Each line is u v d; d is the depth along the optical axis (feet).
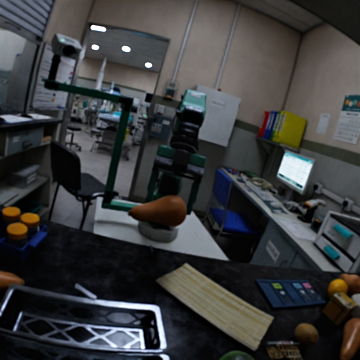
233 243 8.539
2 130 3.252
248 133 9.197
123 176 12.740
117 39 17.285
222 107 7.962
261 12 7.676
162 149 1.615
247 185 7.235
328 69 6.210
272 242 4.579
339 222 3.683
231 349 1.064
